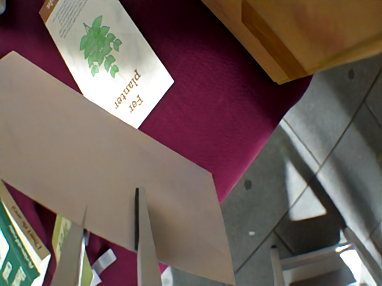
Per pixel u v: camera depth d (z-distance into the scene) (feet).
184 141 0.884
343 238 2.948
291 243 3.128
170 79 0.880
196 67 0.862
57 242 0.989
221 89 0.847
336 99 2.914
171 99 0.888
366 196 2.852
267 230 3.196
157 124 0.904
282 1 0.287
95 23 0.928
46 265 1.076
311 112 3.001
